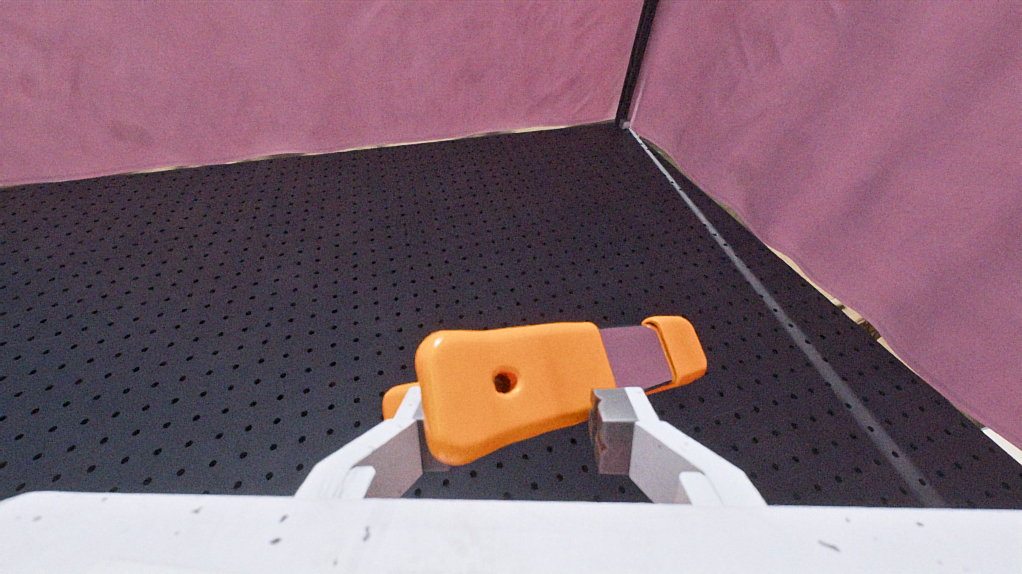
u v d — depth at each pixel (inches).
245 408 13.98
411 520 2.25
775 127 20.41
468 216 22.81
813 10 17.35
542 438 13.58
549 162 27.83
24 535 2.18
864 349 16.85
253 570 1.97
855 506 12.37
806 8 17.56
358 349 15.94
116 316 16.71
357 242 20.78
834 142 17.40
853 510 2.31
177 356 15.41
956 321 14.53
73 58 20.27
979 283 13.82
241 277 18.63
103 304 17.15
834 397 15.13
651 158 28.82
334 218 22.22
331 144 27.41
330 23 22.52
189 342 15.90
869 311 17.88
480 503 2.39
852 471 13.14
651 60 28.34
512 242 21.23
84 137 22.82
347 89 25.40
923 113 14.54
